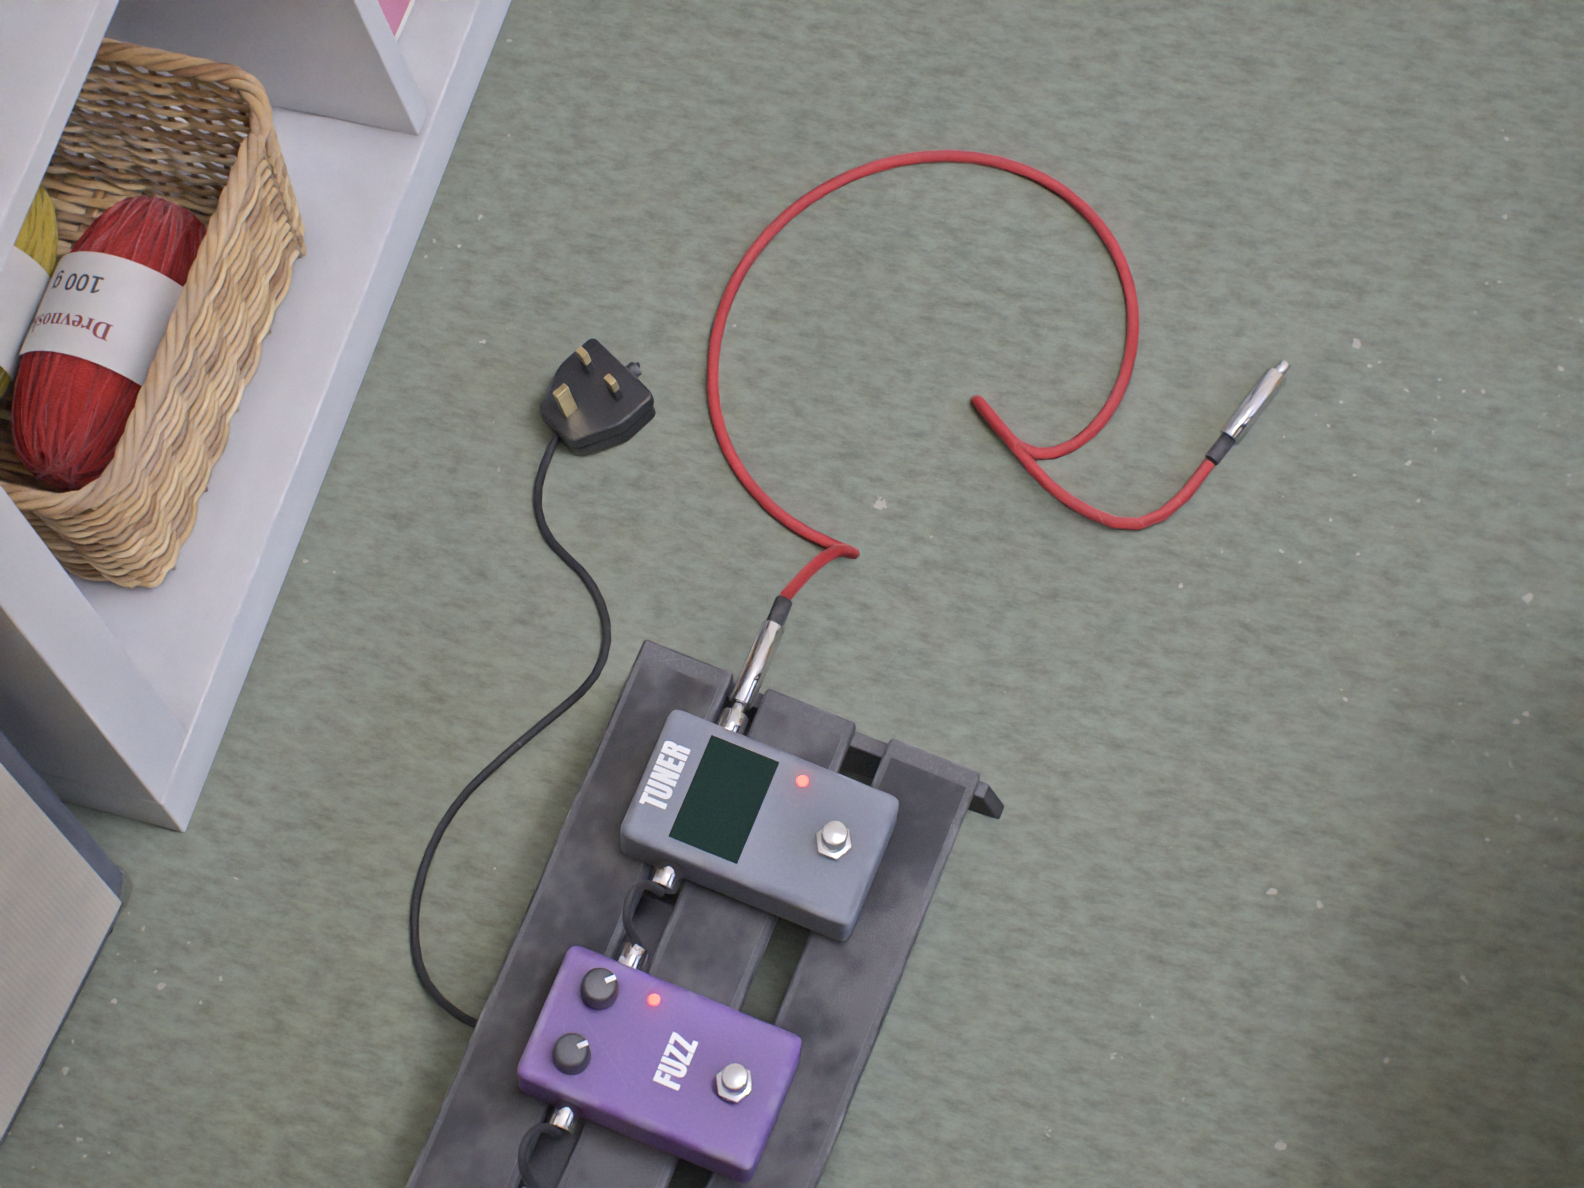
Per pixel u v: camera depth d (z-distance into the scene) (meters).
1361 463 2.016
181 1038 1.999
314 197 2.141
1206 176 2.098
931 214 2.117
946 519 2.043
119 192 2.156
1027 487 2.042
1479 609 1.973
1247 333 2.056
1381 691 1.965
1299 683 1.974
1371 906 1.921
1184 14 2.140
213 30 2.112
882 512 2.051
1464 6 2.112
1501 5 2.109
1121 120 2.120
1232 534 2.012
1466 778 1.939
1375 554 1.995
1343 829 1.939
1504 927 1.906
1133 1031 1.916
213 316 2.016
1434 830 1.931
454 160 2.181
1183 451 2.036
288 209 2.078
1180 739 1.972
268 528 2.064
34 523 1.981
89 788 2.026
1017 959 1.941
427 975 1.982
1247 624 1.991
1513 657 1.960
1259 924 1.927
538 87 2.191
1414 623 1.976
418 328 2.142
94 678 1.911
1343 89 2.105
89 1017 2.012
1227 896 1.935
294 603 2.087
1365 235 2.068
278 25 2.083
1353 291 2.056
